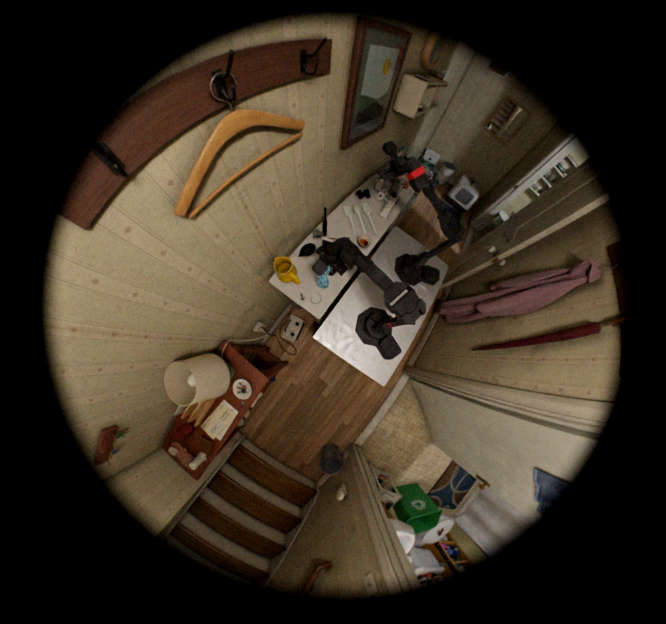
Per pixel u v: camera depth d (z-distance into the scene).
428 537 0.857
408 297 0.499
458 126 1.448
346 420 1.502
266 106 0.255
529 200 1.383
